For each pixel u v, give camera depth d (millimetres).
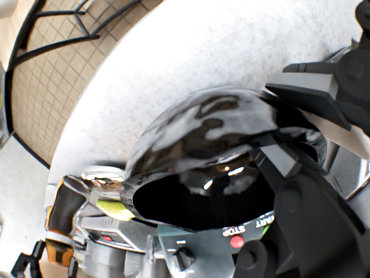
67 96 974
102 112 111
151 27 69
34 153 1551
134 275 269
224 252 131
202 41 76
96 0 482
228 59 83
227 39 74
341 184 131
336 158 143
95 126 122
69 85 903
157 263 345
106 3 520
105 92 98
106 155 151
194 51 81
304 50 67
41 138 1334
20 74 660
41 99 939
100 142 137
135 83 95
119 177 146
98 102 104
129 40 73
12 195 831
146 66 87
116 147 142
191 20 66
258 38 70
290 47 69
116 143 137
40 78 783
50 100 968
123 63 84
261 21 61
